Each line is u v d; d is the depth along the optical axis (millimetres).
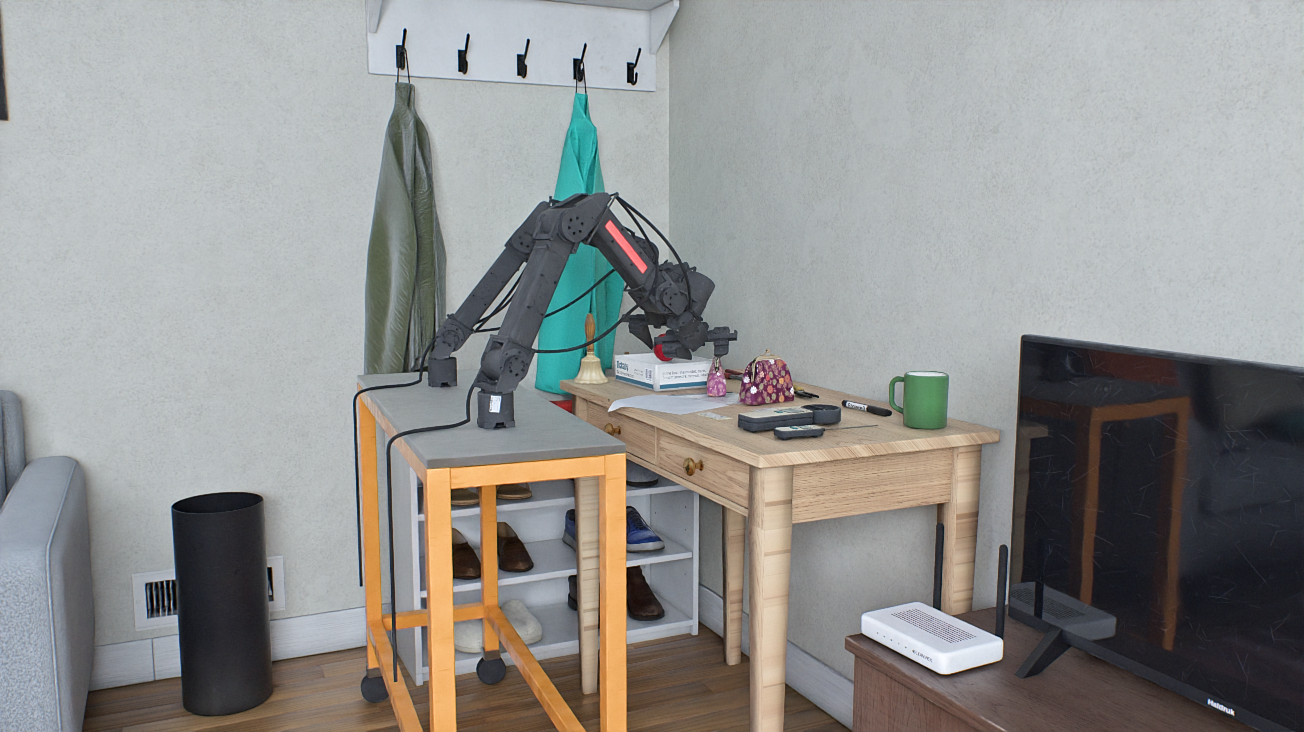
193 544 2371
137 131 2464
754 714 1788
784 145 2499
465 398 2088
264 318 2633
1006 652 1595
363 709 2463
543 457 1607
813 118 2385
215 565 2379
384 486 2814
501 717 2424
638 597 2930
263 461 2673
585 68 2896
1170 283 1571
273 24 2562
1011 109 1839
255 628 2453
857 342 2281
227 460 2636
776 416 1857
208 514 2362
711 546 2949
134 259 2493
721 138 2770
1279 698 1229
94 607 2545
